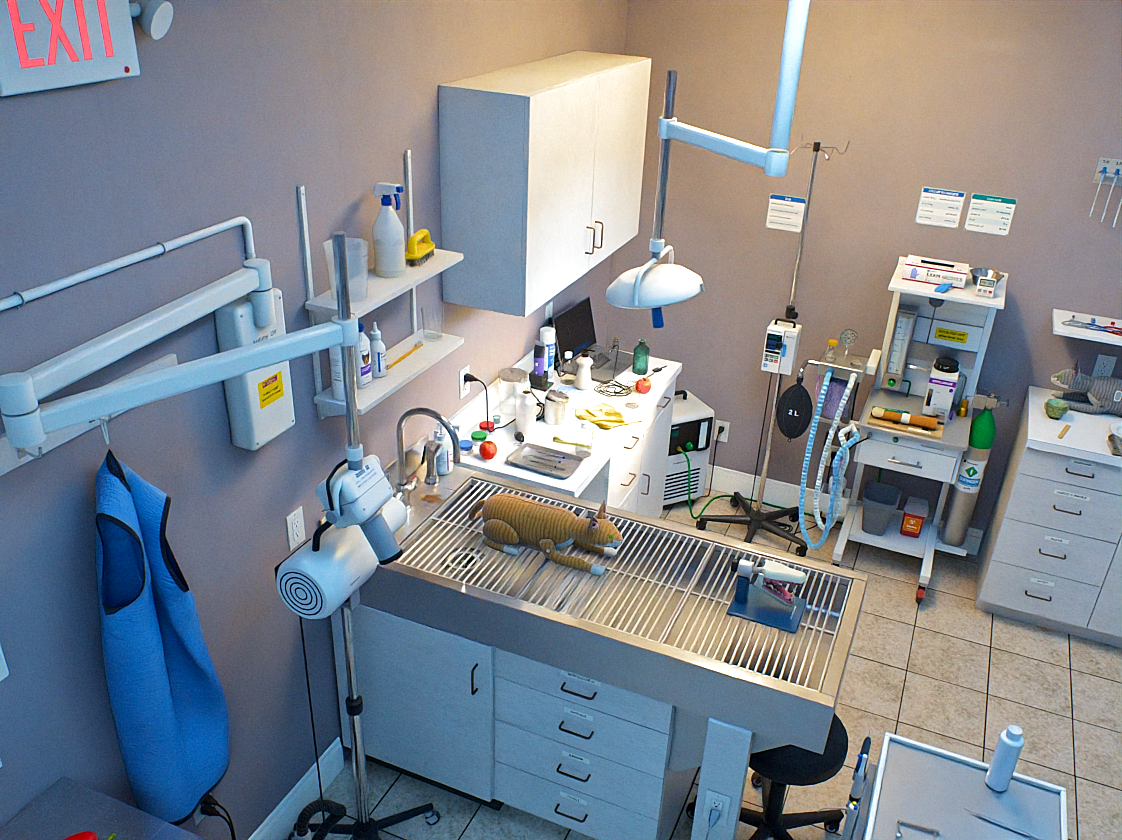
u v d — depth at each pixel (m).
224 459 2.432
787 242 4.411
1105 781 3.468
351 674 2.703
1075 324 3.930
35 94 1.733
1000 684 3.891
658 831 2.935
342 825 3.024
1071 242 3.955
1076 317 4.003
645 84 3.767
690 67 4.249
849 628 2.710
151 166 2.011
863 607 4.290
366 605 2.965
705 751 2.654
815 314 4.503
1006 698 3.821
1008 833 2.089
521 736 2.967
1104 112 3.719
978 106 3.877
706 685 2.565
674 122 2.495
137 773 2.285
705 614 2.965
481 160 3.014
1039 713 3.756
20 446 1.707
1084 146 3.793
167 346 2.166
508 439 3.624
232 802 2.803
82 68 1.757
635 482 4.112
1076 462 3.795
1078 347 4.116
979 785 2.203
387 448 3.172
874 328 4.422
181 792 2.358
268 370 2.396
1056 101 3.765
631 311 4.867
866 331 4.443
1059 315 4.015
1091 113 3.737
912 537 4.503
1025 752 3.573
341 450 2.920
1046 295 4.078
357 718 2.778
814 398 4.682
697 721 2.710
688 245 4.601
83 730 2.192
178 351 2.201
